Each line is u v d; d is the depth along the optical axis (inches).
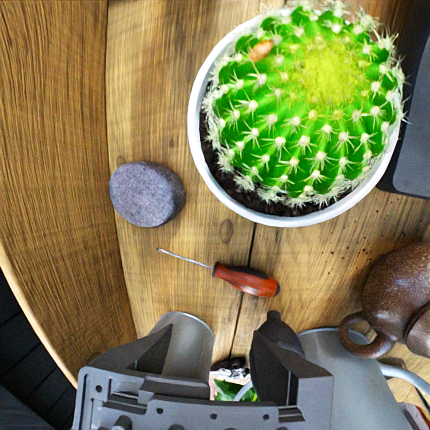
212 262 7.86
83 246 6.61
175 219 7.53
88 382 2.41
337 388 5.13
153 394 2.20
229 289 8.17
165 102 6.00
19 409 9.24
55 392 12.36
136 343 3.70
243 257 7.42
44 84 4.04
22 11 3.11
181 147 6.44
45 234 5.01
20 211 4.16
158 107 6.11
